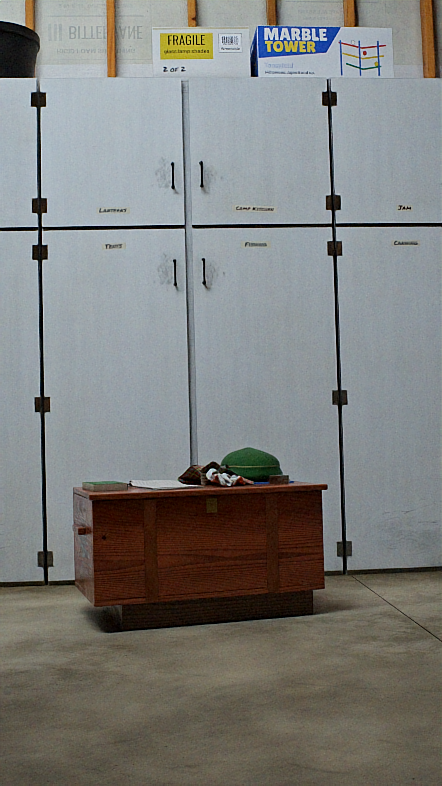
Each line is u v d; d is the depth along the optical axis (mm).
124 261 3831
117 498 2823
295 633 2760
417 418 3881
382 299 3896
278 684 2203
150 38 4668
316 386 3859
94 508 2823
